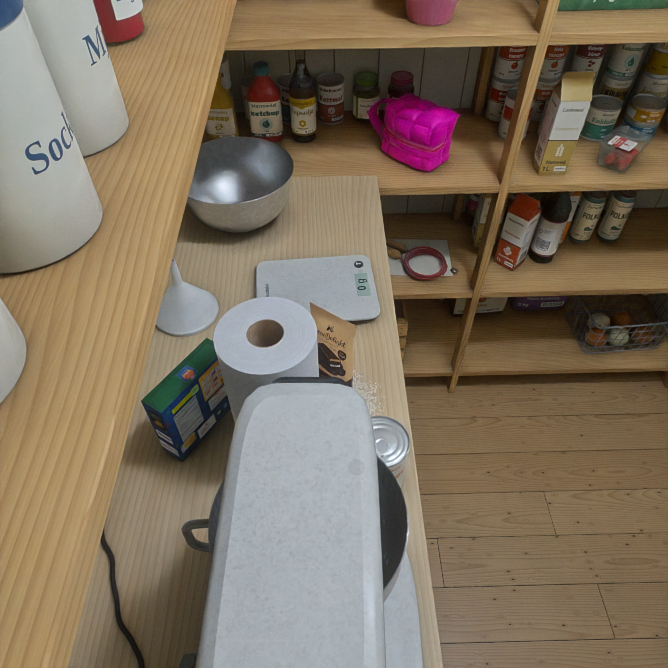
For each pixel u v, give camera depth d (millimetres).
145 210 417
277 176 1198
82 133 449
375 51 1476
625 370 1913
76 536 255
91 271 373
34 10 382
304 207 1217
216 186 1214
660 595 1538
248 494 407
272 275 1047
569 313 2021
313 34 1086
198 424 805
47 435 290
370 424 459
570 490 1740
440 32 1090
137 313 347
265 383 641
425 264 1688
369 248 1125
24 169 329
